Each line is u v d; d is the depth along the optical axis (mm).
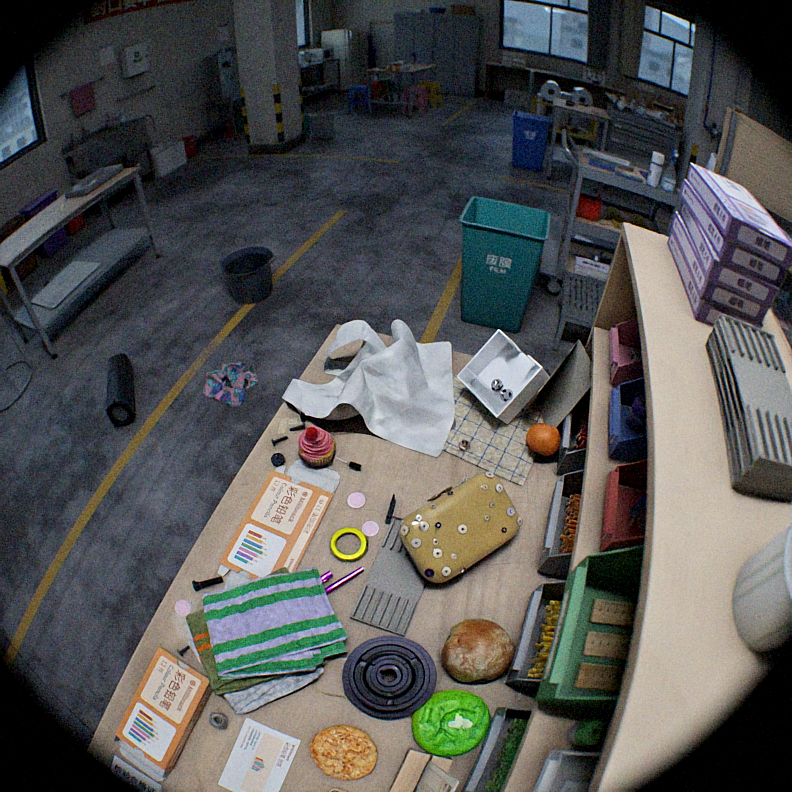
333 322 2264
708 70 2159
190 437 1762
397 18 6192
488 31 6193
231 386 1951
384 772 399
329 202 3328
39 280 2888
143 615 1199
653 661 184
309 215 3170
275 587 564
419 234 2909
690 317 413
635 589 396
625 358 647
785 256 297
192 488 1588
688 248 440
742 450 261
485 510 625
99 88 3199
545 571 604
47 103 2634
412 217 3098
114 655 1064
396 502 713
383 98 6165
